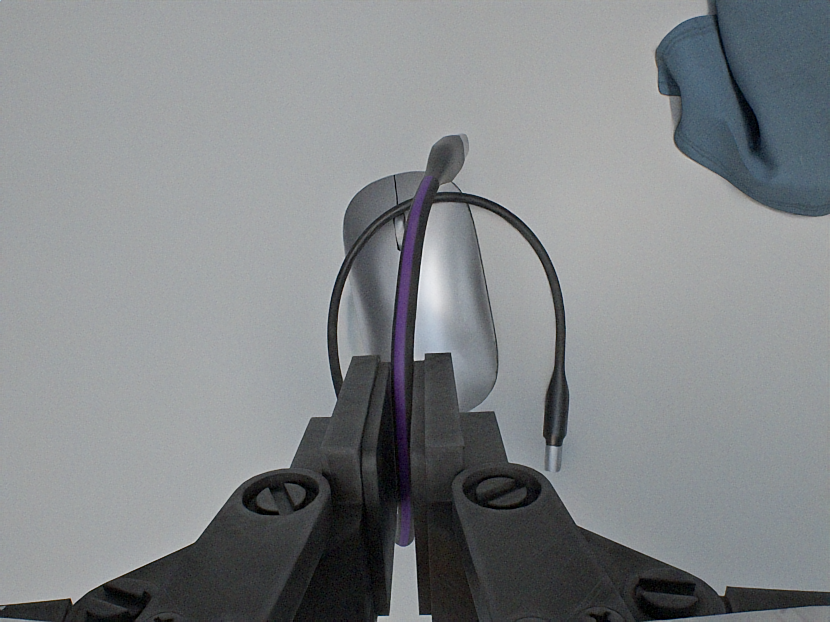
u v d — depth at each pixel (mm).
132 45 286
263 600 51
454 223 243
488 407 263
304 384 284
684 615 51
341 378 224
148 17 282
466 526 61
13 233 319
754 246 229
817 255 223
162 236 293
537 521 61
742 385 236
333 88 263
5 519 349
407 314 105
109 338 309
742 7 203
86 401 318
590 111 238
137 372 307
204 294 291
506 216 242
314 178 270
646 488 251
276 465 293
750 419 237
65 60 297
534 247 244
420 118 255
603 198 241
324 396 282
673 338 241
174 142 286
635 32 230
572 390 254
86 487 327
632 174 237
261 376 289
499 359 260
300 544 59
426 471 74
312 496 71
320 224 272
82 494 328
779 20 200
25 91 306
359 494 75
